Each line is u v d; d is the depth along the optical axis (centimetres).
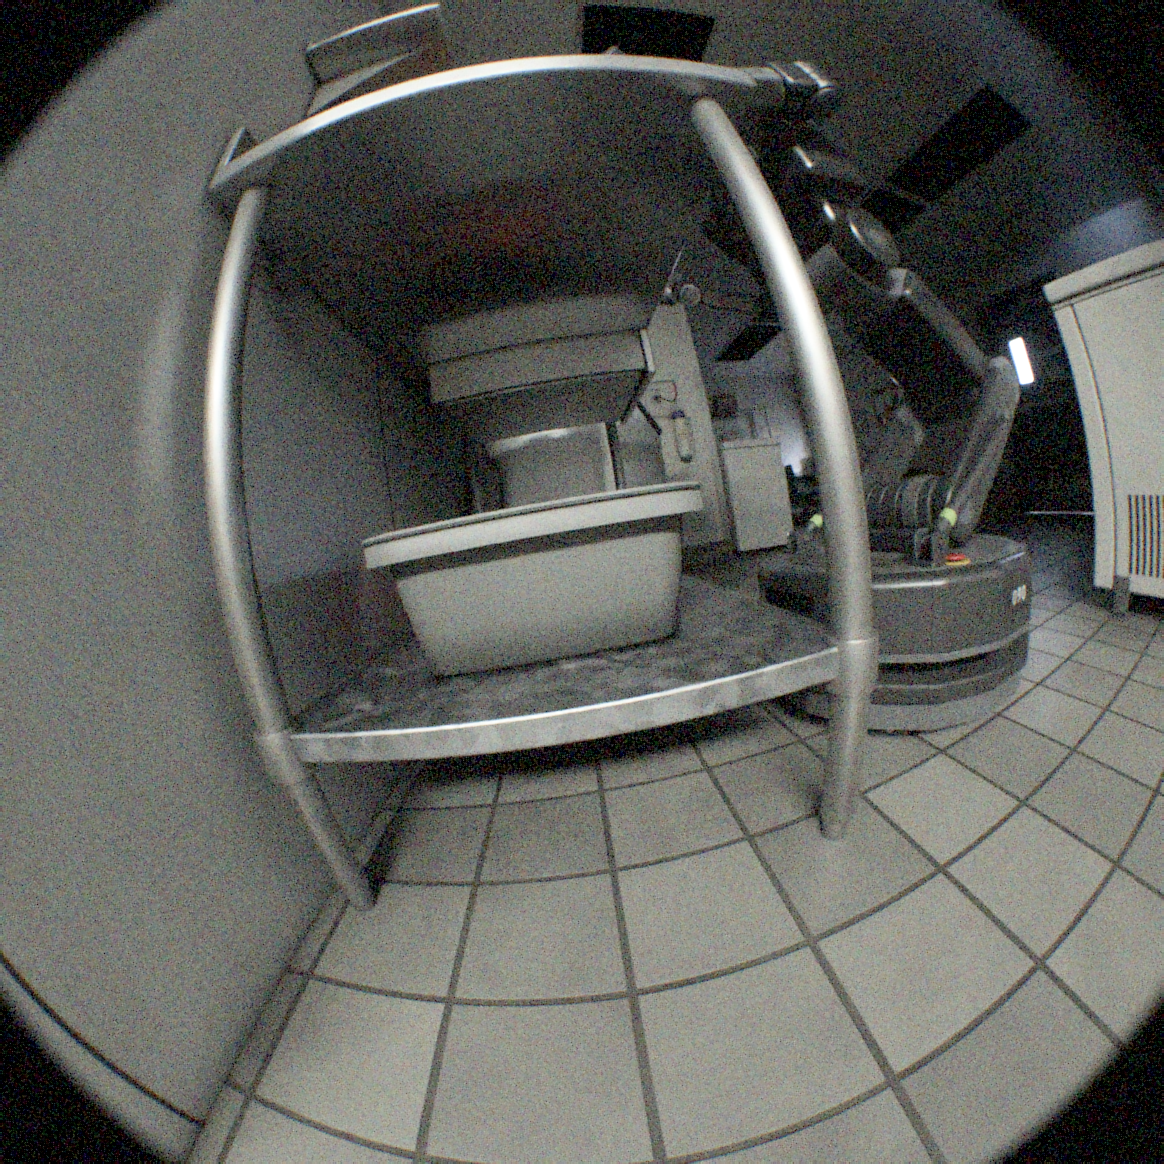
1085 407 39.2
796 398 570.2
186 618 24.5
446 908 31.9
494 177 34.0
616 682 32.4
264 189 21.4
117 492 17.1
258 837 25.8
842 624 29.1
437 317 66.6
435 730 28.5
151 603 20.6
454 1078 12.7
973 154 65.4
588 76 19.4
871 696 42.8
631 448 178.1
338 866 29.2
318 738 28.2
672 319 247.6
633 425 177.0
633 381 96.4
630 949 25.5
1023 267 136.2
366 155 24.2
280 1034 12.2
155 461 21.2
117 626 16.6
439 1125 8.2
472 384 87.5
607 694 30.2
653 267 60.9
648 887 32.8
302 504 46.3
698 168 34.7
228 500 25.4
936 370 53.1
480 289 60.7
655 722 29.1
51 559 10.6
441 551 34.1
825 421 26.8
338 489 56.6
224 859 20.5
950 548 46.9
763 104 28.7
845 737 29.9
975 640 34.3
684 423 246.8
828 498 28.3
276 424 40.4
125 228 9.6
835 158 35.1
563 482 178.5
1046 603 62.3
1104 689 25.9
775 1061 11.6
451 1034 16.9
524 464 176.8
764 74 23.4
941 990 10.6
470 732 28.6
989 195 91.0
